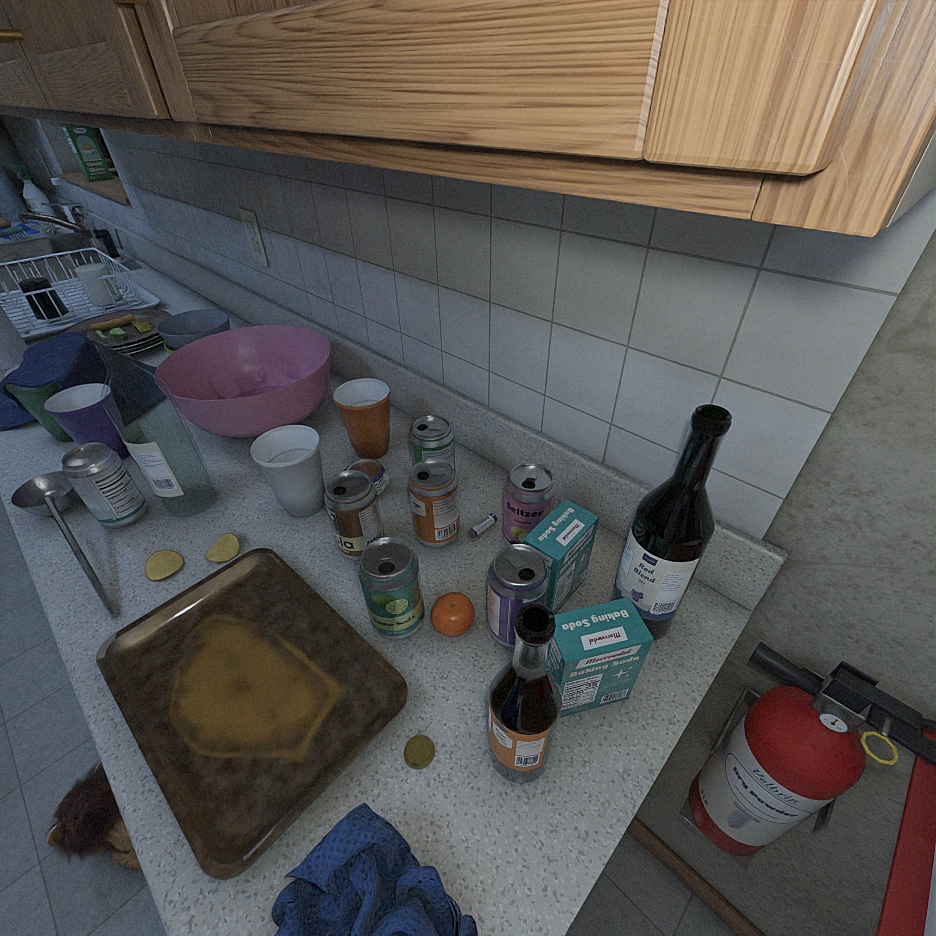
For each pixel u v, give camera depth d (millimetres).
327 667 533
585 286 548
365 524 605
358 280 866
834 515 481
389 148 256
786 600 565
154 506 745
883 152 129
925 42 116
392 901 378
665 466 587
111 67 412
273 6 250
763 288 425
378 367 935
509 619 504
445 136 203
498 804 432
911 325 373
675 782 923
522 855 403
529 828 418
